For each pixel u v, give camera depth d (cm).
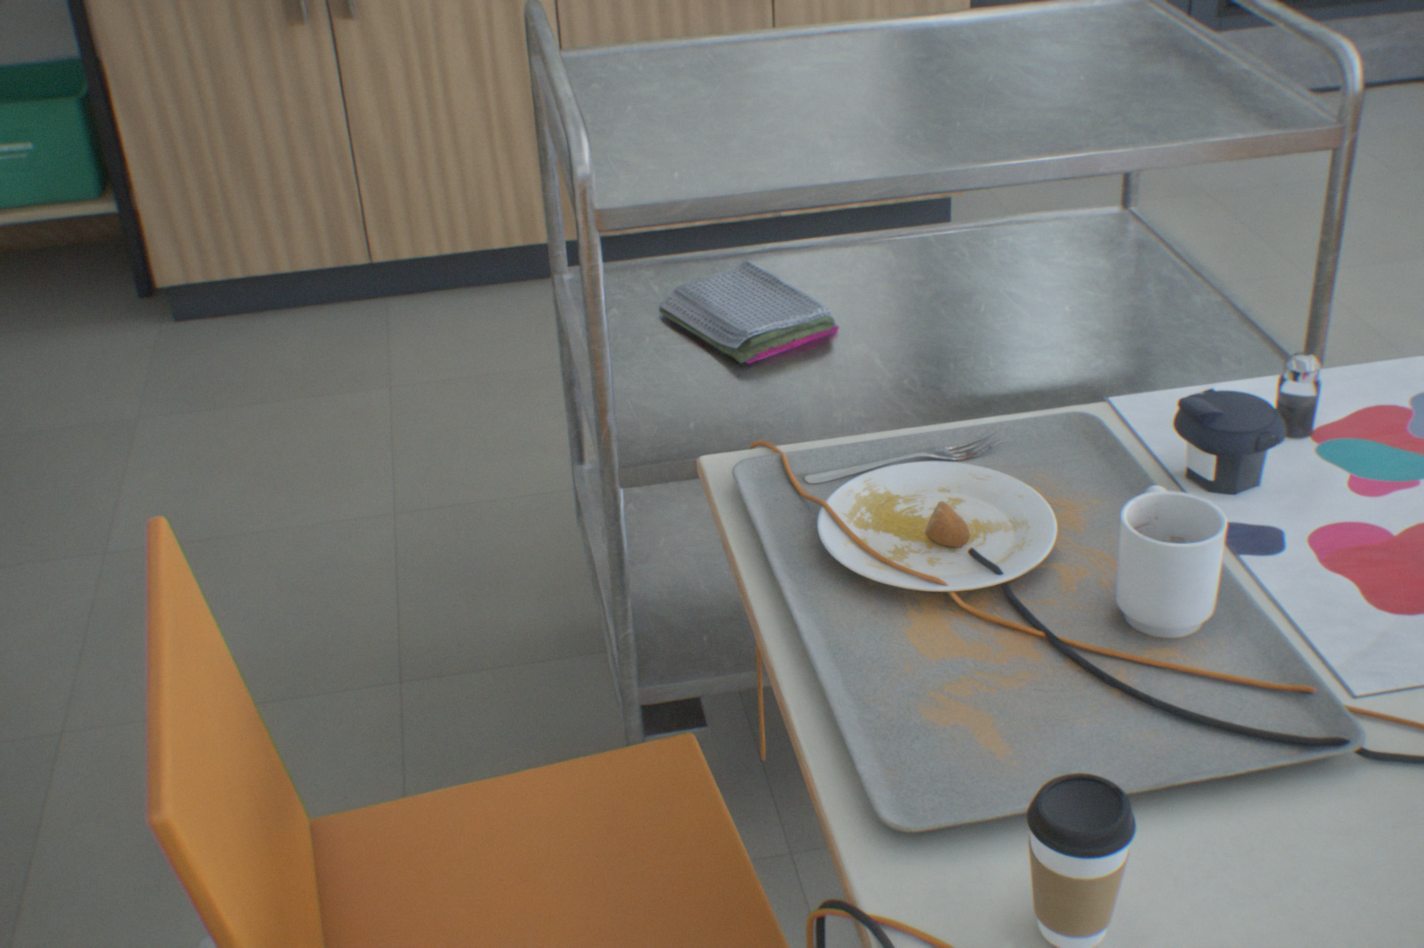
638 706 210.4
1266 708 126.4
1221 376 207.3
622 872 154.1
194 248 358.1
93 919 215.5
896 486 154.3
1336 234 195.4
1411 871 112.1
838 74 215.1
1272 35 460.2
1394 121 450.0
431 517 296.7
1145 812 118.1
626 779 165.1
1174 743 123.4
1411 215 394.4
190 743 121.6
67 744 246.4
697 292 227.4
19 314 380.0
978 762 122.5
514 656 260.2
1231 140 186.7
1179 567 129.9
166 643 125.8
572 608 270.7
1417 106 459.4
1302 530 147.9
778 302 223.5
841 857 115.8
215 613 273.9
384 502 301.9
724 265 243.3
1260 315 352.0
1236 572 143.0
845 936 207.4
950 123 197.1
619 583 200.4
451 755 240.4
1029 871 113.6
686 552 236.4
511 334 359.8
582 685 253.2
